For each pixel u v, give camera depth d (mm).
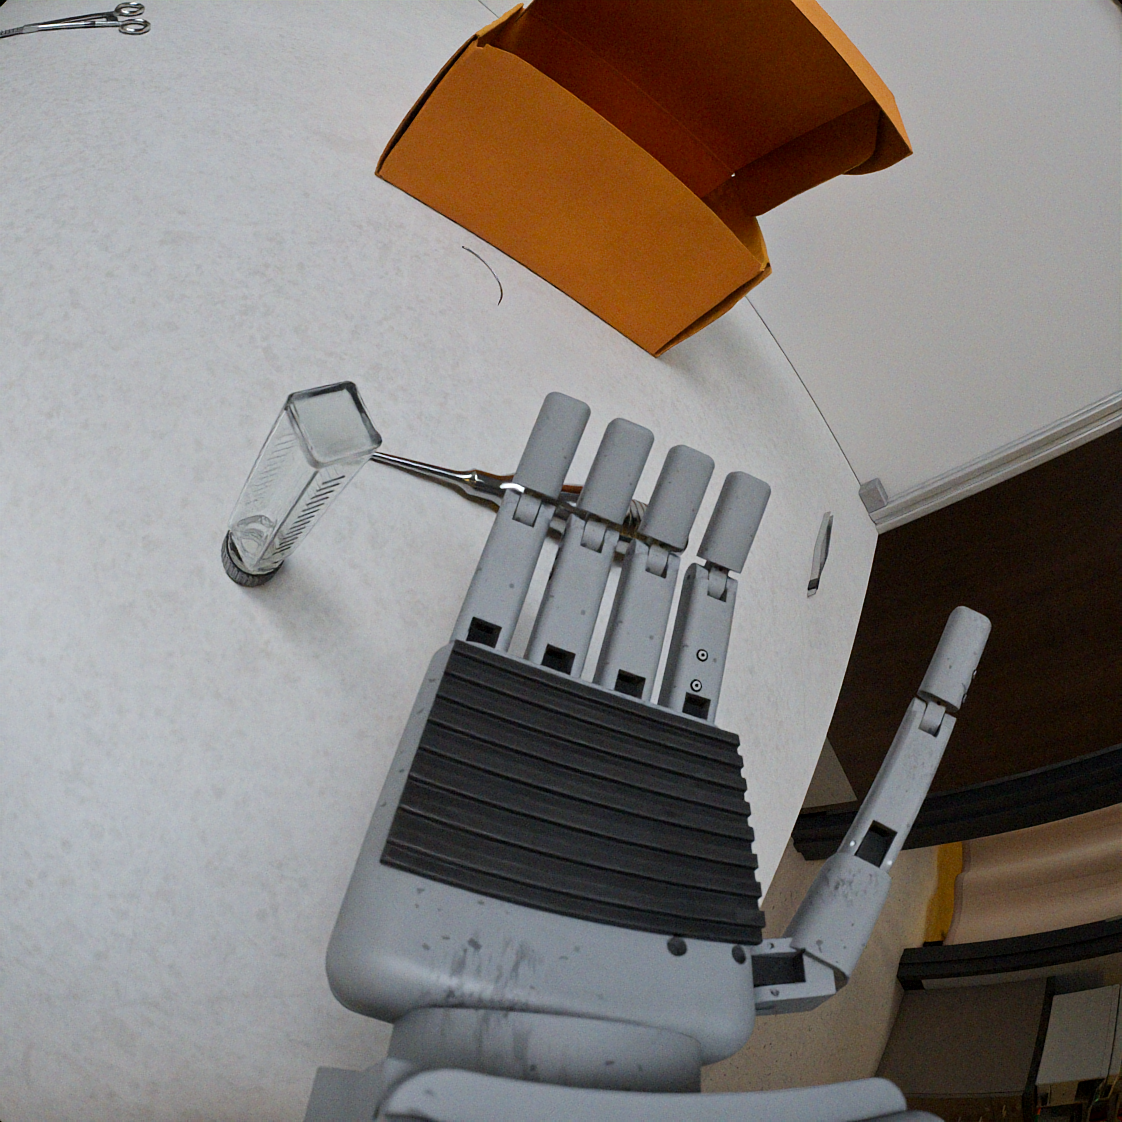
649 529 170
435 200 309
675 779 121
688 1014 78
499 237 333
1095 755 940
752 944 92
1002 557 899
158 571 163
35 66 139
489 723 115
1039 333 454
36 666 125
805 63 291
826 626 463
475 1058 57
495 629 152
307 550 203
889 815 125
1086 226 359
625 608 161
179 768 148
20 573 128
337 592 206
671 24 291
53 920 100
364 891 82
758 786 331
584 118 258
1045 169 356
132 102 187
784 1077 1178
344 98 299
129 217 180
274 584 190
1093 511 749
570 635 153
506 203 311
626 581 166
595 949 84
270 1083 118
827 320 596
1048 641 892
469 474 251
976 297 481
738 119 361
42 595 132
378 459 233
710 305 370
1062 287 412
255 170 234
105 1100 79
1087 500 750
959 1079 1196
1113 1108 1107
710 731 135
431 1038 62
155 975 114
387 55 354
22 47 129
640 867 98
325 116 282
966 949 1630
